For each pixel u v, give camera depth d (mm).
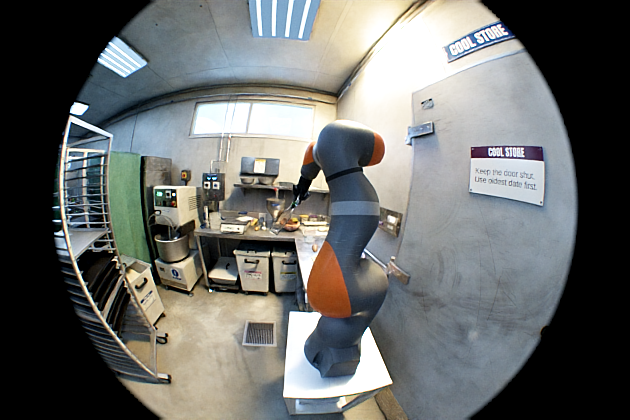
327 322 398
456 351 237
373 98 1127
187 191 1426
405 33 524
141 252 1055
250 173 1986
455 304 346
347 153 356
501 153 223
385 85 931
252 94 1807
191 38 554
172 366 388
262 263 1586
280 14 552
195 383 365
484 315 208
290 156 2114
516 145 159
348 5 465
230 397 384
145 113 1313
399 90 790
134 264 761
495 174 258
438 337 354
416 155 639
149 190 1195
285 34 807
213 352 747
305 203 2283
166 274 1188
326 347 353
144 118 1332
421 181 615
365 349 433
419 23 360
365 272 340
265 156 2038
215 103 1722
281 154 2081
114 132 1057
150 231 1221
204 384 399
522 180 156
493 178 268
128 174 839
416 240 627
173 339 657
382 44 820
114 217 650
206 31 555
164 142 1588
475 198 345
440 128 473
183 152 1725
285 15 570
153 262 1272
